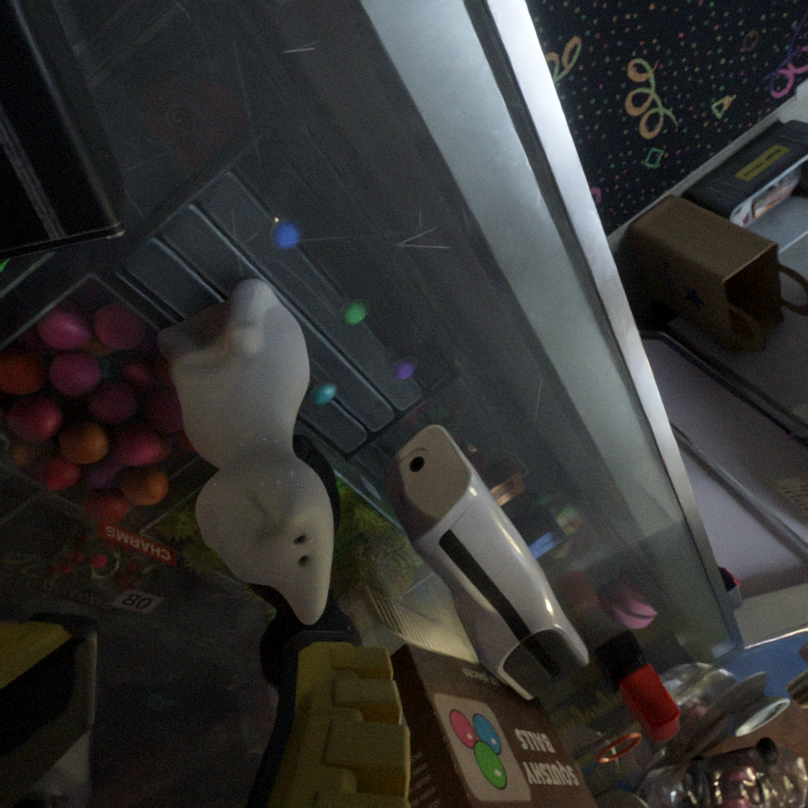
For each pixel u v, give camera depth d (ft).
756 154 4.612
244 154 0.926
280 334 0.602
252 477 0.429
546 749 1.439
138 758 7.197
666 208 4.720
